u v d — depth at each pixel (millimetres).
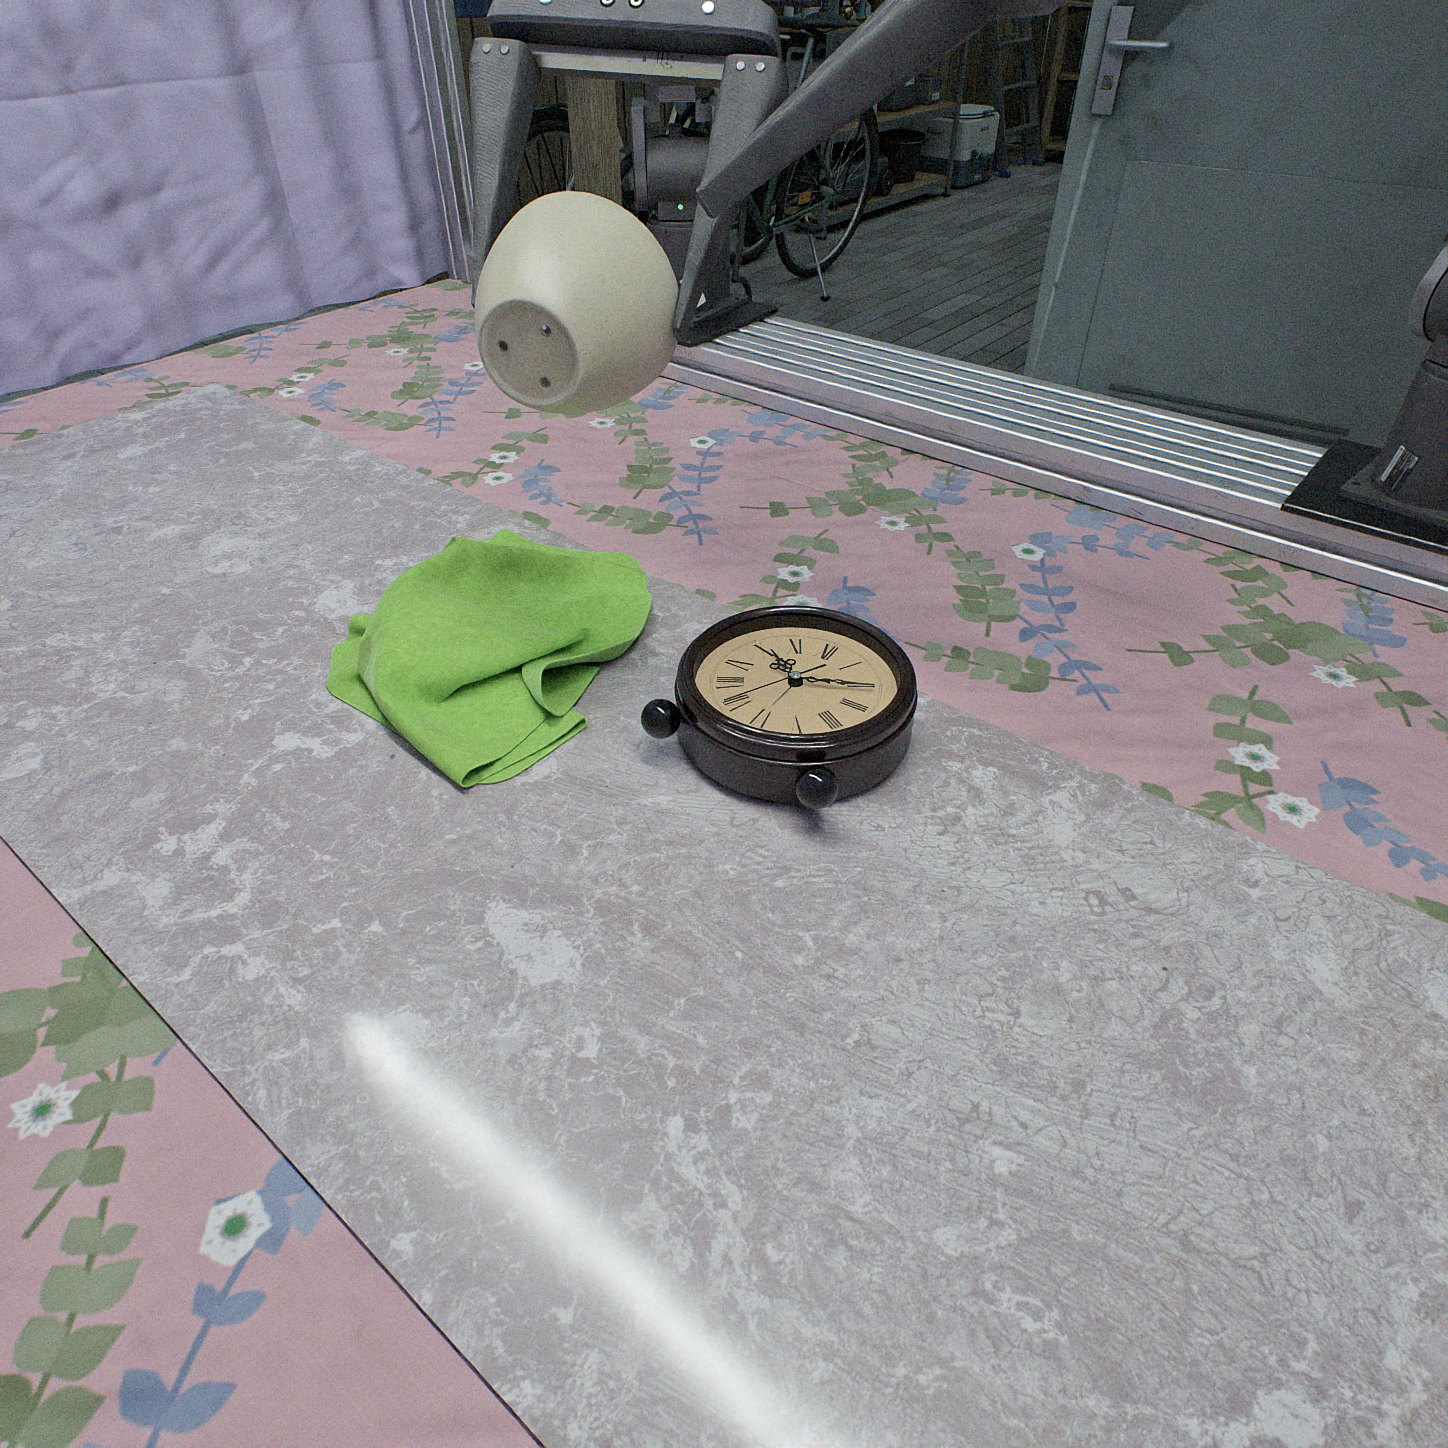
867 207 5167
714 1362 311
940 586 675
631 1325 319
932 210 5453
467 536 730
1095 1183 353
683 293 471
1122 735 550
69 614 652
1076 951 433
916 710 565
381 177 1160
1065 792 511
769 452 846
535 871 472
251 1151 369
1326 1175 355
